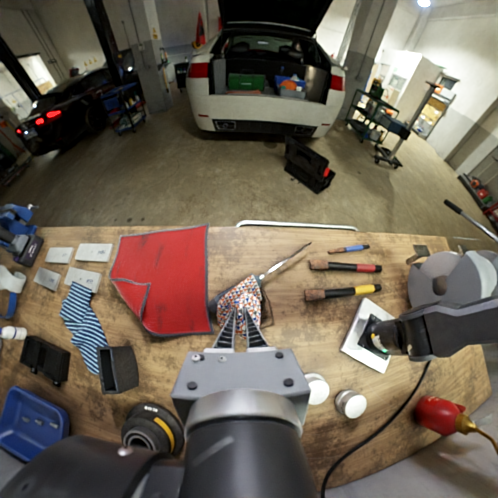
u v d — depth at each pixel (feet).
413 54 8.504
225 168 6.192
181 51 13.777
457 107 8.324
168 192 5.440
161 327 0.923
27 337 0.590
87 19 6.814
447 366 0.767
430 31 7.136
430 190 7.320
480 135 7.048
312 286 1.155
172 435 0.534
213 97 4.288
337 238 1.372
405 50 10.645
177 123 8.447
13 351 0.543
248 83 5.028
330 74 3.674
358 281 1.186
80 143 8.062
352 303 1.098
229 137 7.495
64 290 0.930
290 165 5.952
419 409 0.603
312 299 1.065
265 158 6.680
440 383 0.703
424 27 7.422
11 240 0.735
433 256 0.854
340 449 0.557
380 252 1.332
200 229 1.324
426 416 0.526
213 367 0.297
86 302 0.909
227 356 0.338
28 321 0.707
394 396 0.719
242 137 7.543
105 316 0.908
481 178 7.848
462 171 9.821
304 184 5.951
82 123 6.912
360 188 6.272
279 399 0.205
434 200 6.844
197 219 4.933
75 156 7.093
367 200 5.942
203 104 4.543
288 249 1.291
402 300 1.108
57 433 0.363
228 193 5.523
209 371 0.283
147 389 0.716
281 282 1.159
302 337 0.977
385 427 0.589
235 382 0.257
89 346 0.764
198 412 0.173
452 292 0.640
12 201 5.013
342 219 5.314
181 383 0.238
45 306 0.817
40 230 1.181
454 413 0.411
